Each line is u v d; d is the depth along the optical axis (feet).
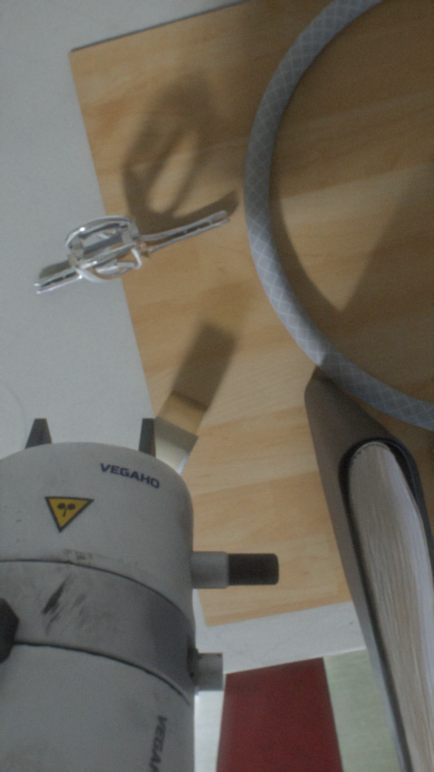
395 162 0.954
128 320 1.023
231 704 1.709
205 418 1.021
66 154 1.003
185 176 0.983
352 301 0.982
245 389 1.010
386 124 0.950
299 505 1.023
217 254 0.991
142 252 0.864
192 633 0.504
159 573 0.509
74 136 0.999
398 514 0.507
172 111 0.974
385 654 0.520
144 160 0.985
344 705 4.158
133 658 0.417
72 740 0.354
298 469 1.017
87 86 0.980
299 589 1.038
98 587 0.440
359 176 0.961
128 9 0.971
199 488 1.034
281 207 0.976
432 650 0.516
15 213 1.020
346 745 4.188
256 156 0.930
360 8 0.905
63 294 1.027
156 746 0.387
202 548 1.044
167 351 1.014
